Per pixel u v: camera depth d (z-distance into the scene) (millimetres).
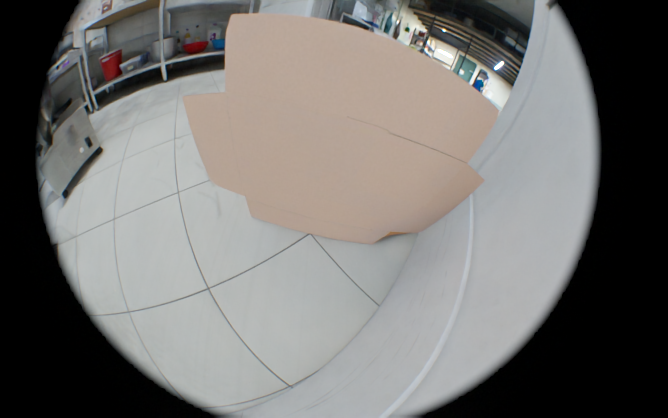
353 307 253
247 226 364
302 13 744
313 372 108
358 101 152
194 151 496
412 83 129
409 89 133
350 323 220
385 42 112
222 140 219
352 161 203
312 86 150
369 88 141
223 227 341
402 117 153
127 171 317
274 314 216
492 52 2099
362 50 121
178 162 439
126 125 464
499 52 1735
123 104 583
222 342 124
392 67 124
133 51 687
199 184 411
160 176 372
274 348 149
